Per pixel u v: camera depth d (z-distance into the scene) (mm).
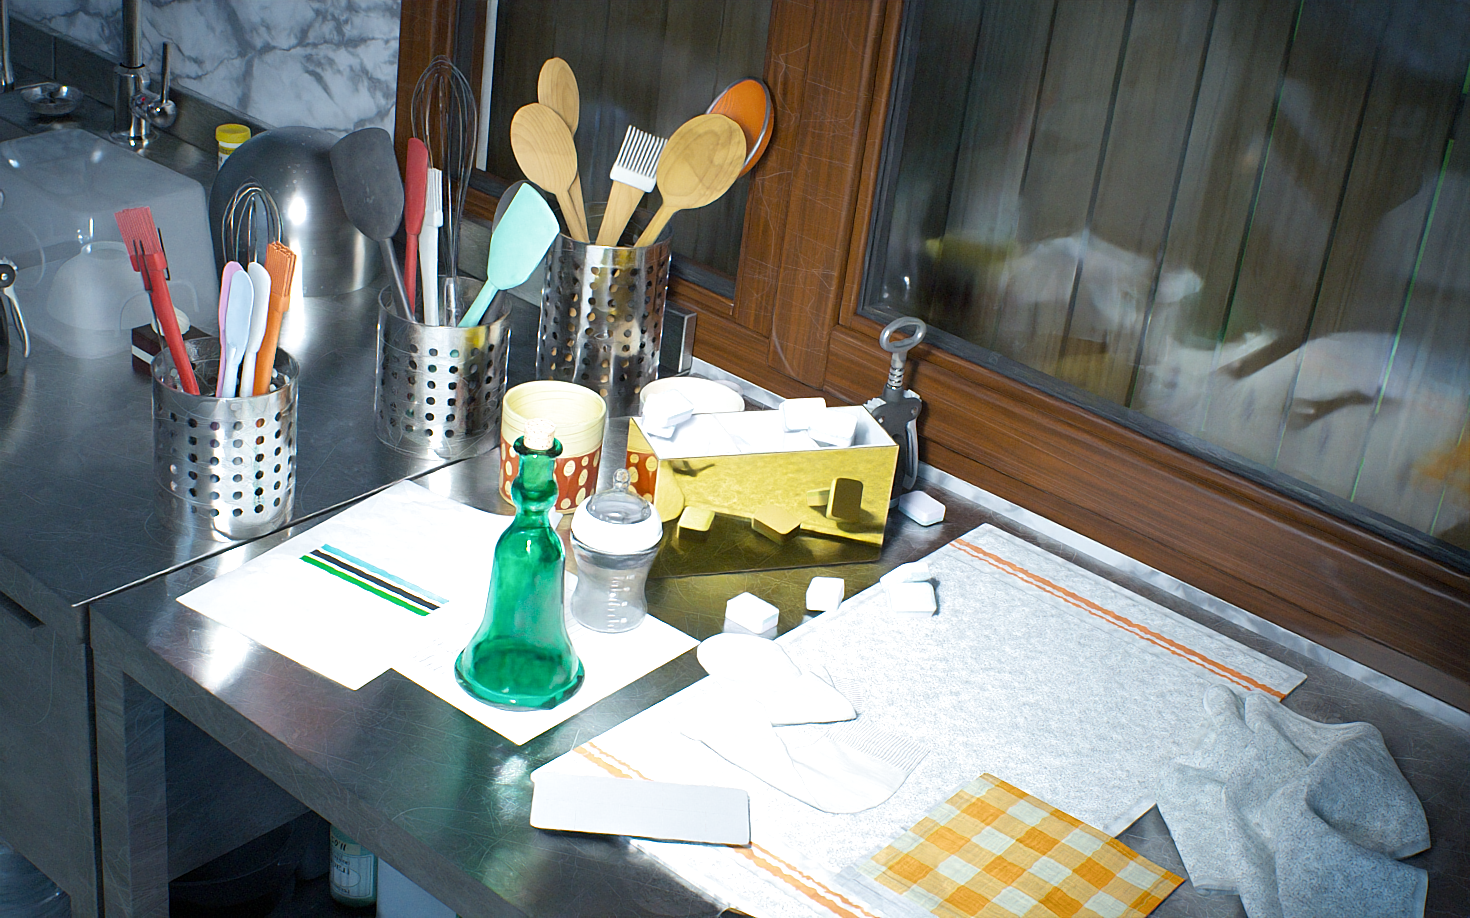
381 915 2277
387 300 1872
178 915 2268
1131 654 1685
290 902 2315
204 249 2237
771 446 1782
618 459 1902
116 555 1644
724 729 1511
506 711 1514
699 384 1959
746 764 1469
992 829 1440
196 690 1502
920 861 1398
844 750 1510
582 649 1602
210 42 2493
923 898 1362
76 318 2020
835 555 1766
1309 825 1404
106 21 2627
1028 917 1357
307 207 2115
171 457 1658
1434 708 1666
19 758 1744
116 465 1778
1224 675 1672
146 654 1536
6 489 1717
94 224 2471
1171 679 1657
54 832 1740
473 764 1451
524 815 1405
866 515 1758
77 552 1641
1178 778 1505
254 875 2201
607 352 2072
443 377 1821
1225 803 1447
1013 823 1450
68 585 1595
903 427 1848
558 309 2029
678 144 1869
